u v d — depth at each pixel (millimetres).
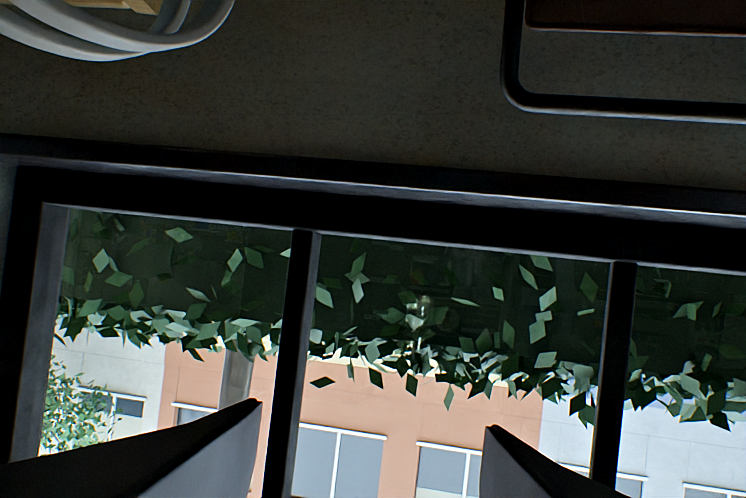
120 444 92
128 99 967
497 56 868
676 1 656
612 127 835
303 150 912
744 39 811
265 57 930
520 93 707
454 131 873
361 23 906
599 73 842
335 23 913
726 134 809
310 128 911
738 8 645
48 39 273
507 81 707
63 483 74
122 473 80
